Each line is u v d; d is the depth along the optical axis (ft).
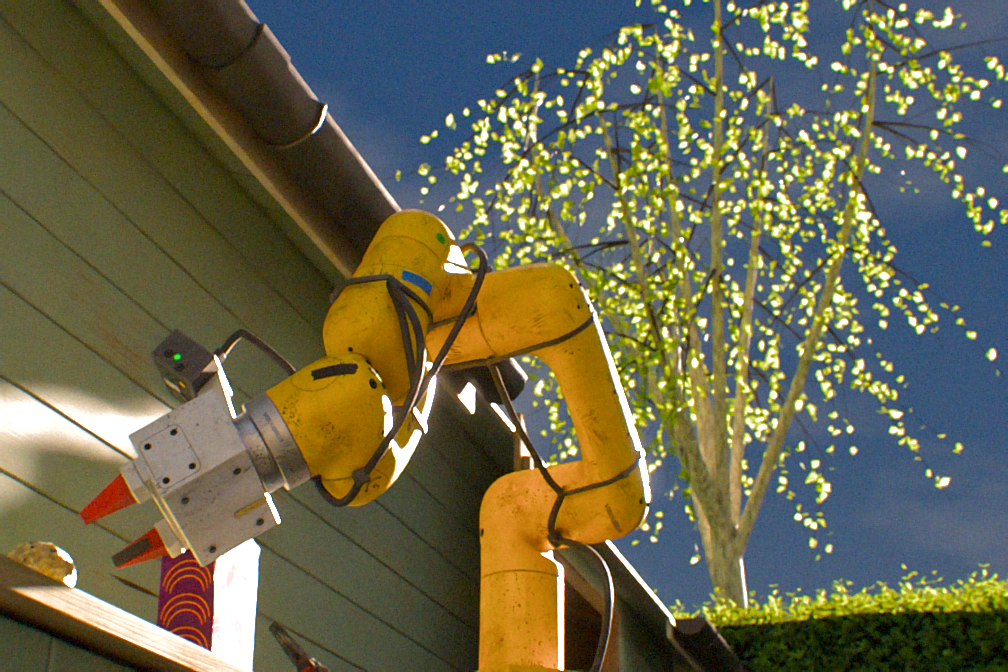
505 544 4.452
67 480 5.976
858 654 18.926
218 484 3.507
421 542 9.887
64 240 6.161
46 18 6.217
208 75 6.289
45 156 6.094
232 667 3.989
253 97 6.415
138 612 6.377
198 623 4.744
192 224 7.277
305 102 6.659
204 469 3.442
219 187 7.610
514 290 4.226
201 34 6.028
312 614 8.091
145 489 3.457
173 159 7.165
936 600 19.223
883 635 18.915
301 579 8.009
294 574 7.932
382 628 9.042
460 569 10.603
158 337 6.826
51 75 6.205
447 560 10.384
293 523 7.995
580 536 4.428
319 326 8.656
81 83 6.429
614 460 4.297
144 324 6.716
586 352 4.228
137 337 6.643
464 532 10.783
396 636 9.250
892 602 18.973
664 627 16.115
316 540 8.258
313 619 8.096
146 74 6.888
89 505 3.481
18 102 5.947
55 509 5.872
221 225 7.583
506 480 4.571
